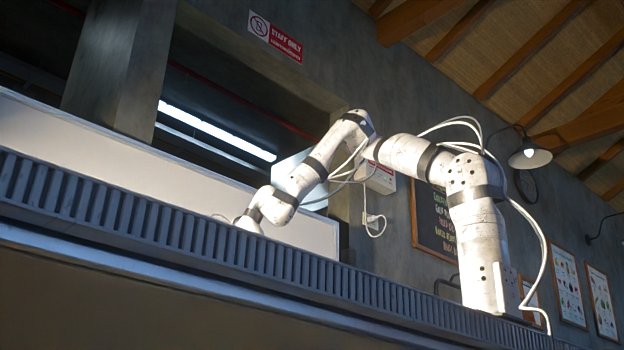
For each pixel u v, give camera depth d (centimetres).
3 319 89.9
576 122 456.1
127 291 72.1
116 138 188.0
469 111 420.3
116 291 72.2
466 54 408.5
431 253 319.3
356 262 273.2
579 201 530.0
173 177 200.7
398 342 76.1
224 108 418.0
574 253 479.4
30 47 362.9
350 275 66.4
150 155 197.1
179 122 437.5
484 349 89.6
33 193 44.0
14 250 47.8
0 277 68.5
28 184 44.3
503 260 101.7
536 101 462.6
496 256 101.5
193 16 255.2
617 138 527.5
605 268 523.9
